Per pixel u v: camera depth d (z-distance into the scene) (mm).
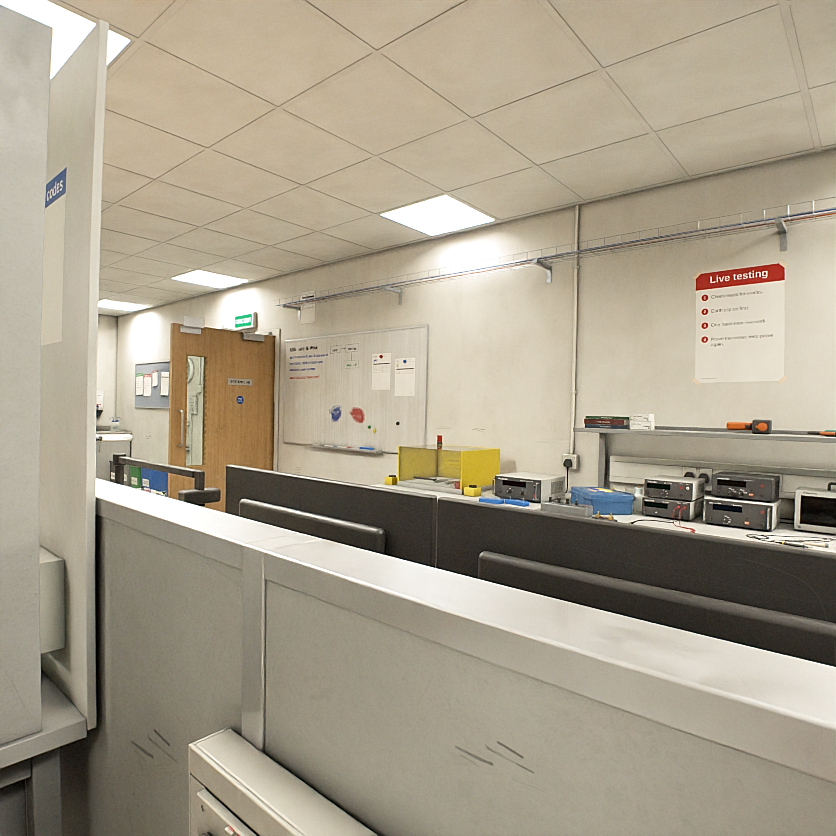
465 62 2024
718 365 2905
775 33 1791
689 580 549
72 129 899
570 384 3457
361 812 473
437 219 3746
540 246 3594
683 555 553
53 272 950
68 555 893
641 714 315
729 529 2408
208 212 3680
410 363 4306
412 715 435
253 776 521
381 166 2936
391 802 450
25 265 778
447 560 749
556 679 351
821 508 2322
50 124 980
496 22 1803
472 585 465
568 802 348
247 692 582
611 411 3285
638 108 2296
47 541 967
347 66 2064
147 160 2891
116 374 8112
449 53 1974
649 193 3138
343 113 2403
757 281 2784
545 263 3481
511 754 376
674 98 2210
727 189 2873
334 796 497
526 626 377
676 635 364
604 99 2241
